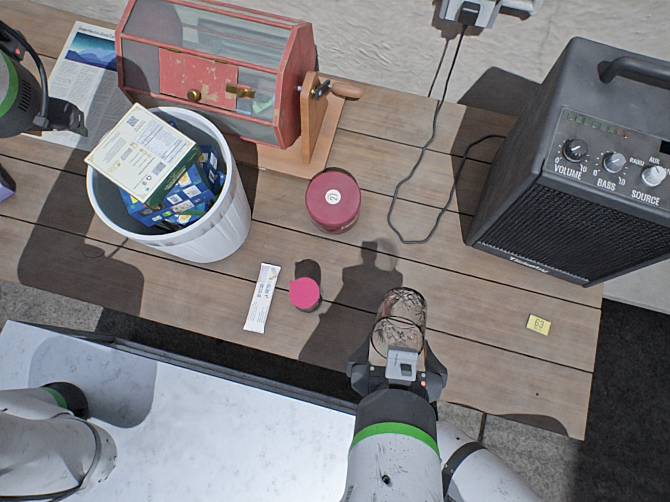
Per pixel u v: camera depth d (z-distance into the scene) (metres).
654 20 0.897
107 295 1.053
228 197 0.834
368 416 0.543
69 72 1.202
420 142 1.146
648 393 1.697
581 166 0.672
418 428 0.523
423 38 1.093
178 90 0.900
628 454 1.647
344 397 1.699
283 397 1.124
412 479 0.465
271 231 1.090
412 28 1.072
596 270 0.931
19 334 1.167
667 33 0.917
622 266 0.881
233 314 1.040
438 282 1.056
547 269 1.013
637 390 1.700
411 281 1.057
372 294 1.050
